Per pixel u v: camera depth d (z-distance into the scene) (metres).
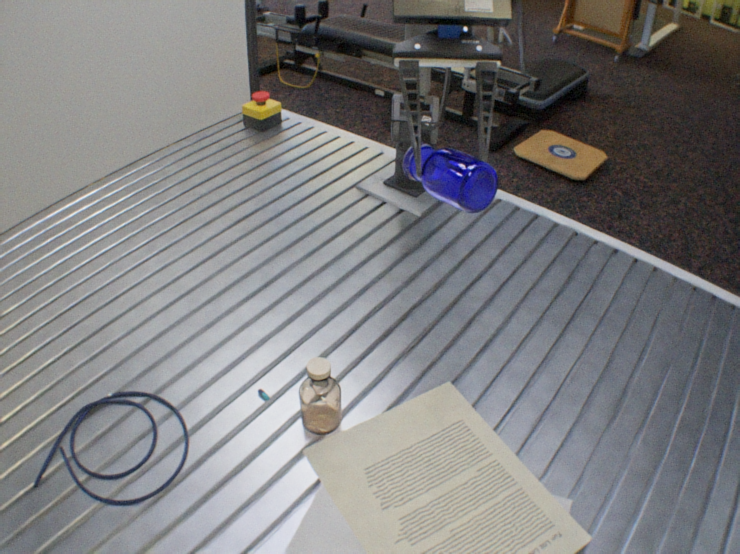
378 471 0.620
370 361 0.754
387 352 0.767
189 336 0.778
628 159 3.271
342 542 0.550
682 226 2.704
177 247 0.938
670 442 0.644
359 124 3.460
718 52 6.096
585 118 3.733
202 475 0.606
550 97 3.559
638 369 0.759
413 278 0.906
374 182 1.099
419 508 0.583
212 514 0.568
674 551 0.522
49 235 0.960
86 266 0.892
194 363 0.744
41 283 0.853
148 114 1.154
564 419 0.679
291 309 0.828
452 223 1.013
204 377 0.721
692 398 0.698
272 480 0.614
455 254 0.941
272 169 1.150
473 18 0.532
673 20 6.770
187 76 1.194
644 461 0.623
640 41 5.686
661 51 5.596
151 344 0.762
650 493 0.587
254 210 1.031
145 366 0.729
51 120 0.962
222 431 0.656
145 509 0.574
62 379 0.706
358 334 0.792
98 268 0.888
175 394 0.696
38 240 0.947
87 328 0.779
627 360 0.758
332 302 0.842
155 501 0.585
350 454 0.637
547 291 0.873
